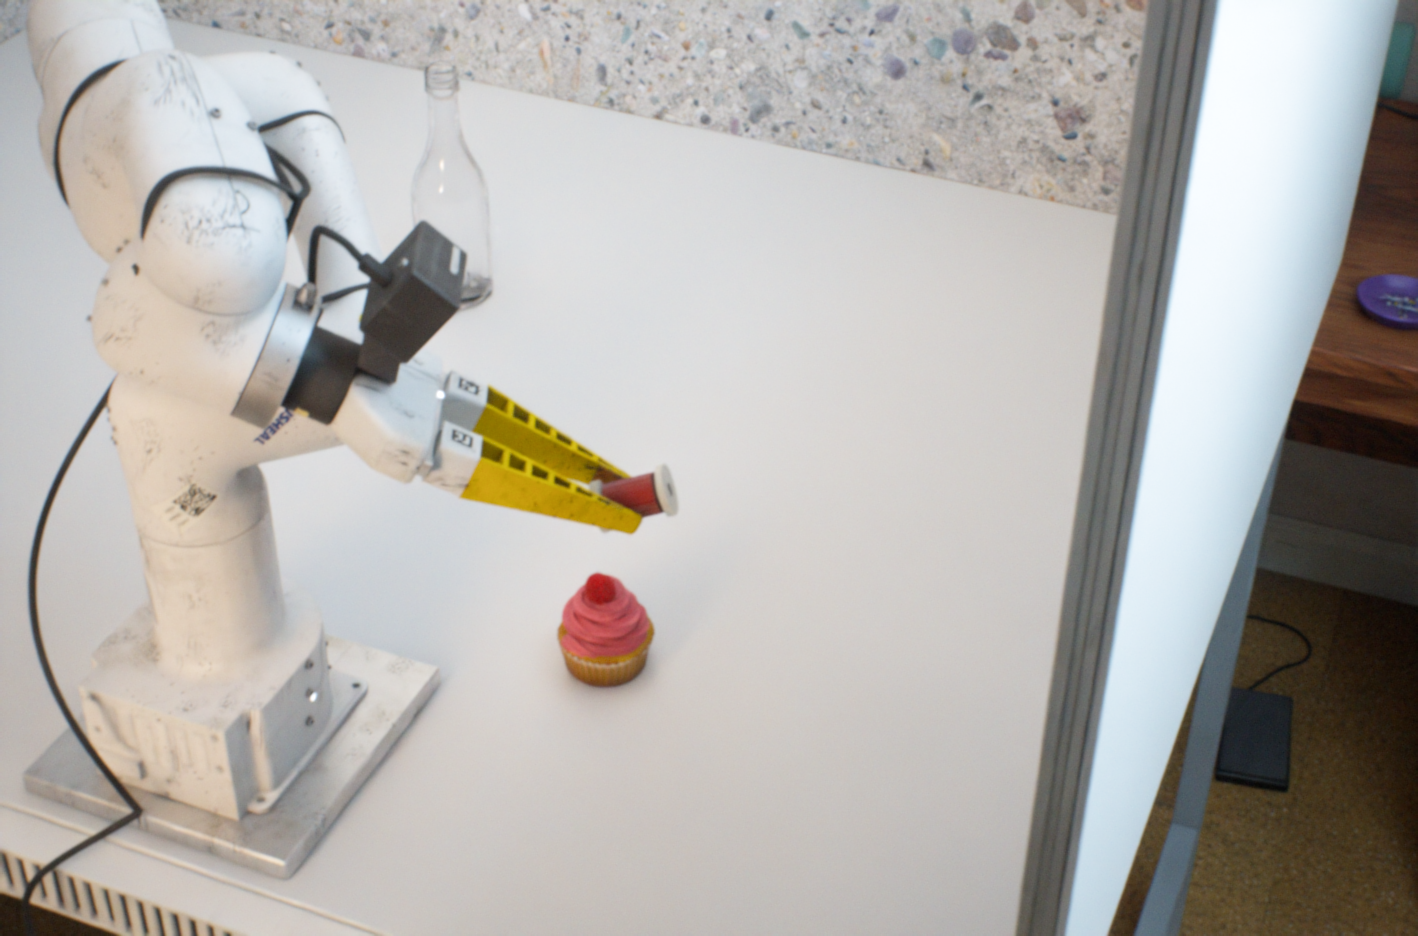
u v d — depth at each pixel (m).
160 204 1.055
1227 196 0.904
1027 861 1.007
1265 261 1.157
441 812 1.324
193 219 1.050
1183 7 0.744
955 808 1.335
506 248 1.882
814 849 1.305
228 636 1.276
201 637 1.272
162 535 1.229
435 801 1.332
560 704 1.406
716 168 2.009
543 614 1.479
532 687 1.418
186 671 1.287
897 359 1.749
